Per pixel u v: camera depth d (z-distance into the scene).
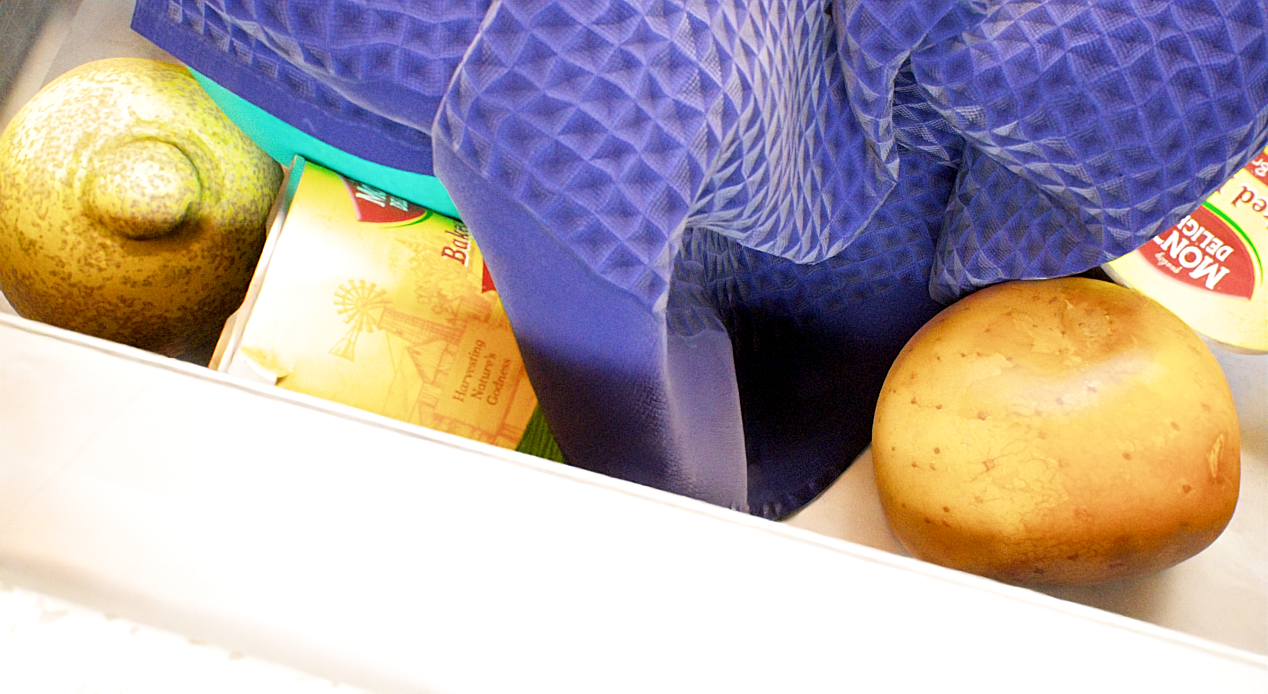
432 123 0.321
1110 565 0.373
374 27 0.316
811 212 0.373
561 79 0.302
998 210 0.400
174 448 0.250
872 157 0.375
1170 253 0.391
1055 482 0.364
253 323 0.333
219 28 0.341
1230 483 0.376
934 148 0.448
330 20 0.316
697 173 0.312
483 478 0.246
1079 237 0.377
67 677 0.239
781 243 0.365
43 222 0.373
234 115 0.378
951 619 0.235
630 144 0.305
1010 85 0.347
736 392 0.373
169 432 0.251
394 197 0.368
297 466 0.248
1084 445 0.364
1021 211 0.394
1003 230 0.397
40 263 0.376
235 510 0.245
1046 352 0.376
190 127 0.381
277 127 0.365
